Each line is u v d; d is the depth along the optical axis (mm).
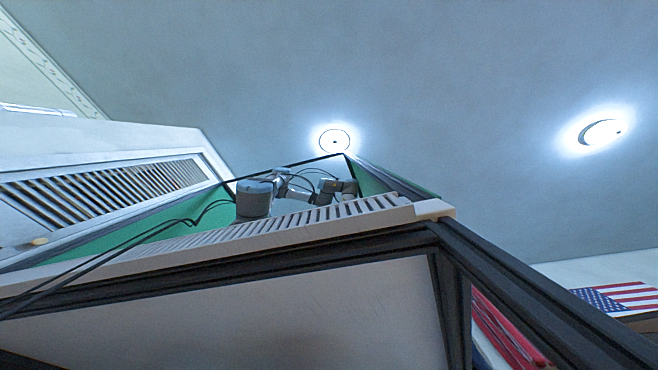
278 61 1296
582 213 1960
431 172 1732
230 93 1406
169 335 327
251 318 290
